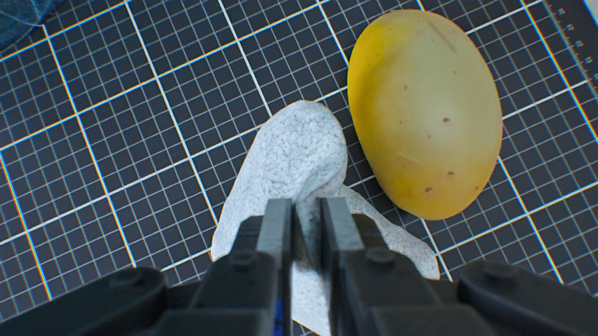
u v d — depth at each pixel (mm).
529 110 200
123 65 215
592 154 196
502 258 194
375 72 155
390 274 63
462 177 146
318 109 121
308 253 97
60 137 214
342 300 71
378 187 201
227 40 213
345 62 208
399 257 69
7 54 220
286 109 135
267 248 76
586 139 196
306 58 209
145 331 58
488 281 60
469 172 146
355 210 179
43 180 212
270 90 209
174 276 203
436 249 196
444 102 142
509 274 59
